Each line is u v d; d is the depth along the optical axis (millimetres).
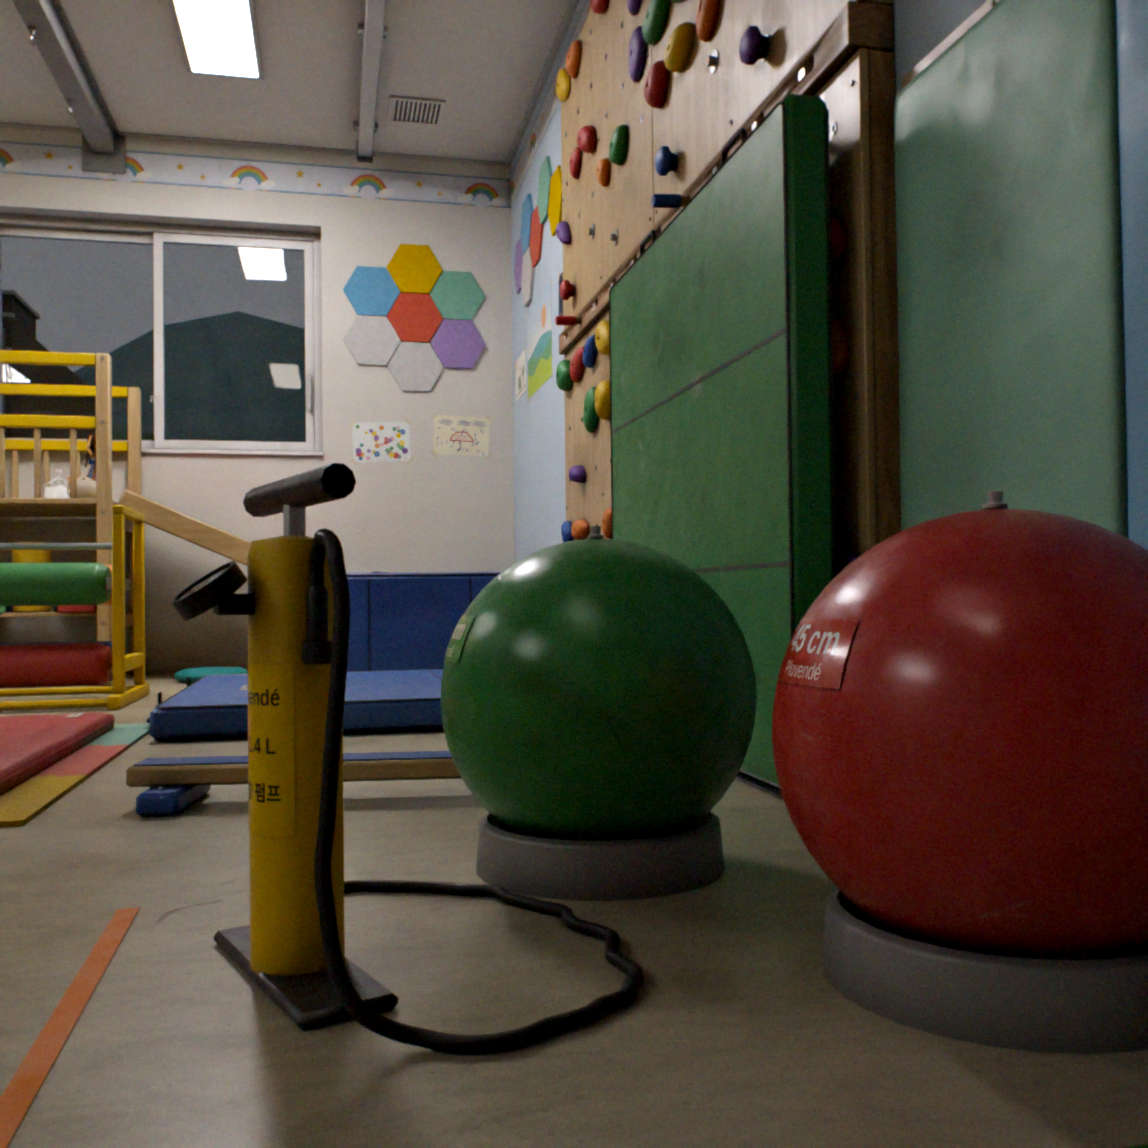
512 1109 747
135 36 4424
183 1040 872
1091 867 799
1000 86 1503
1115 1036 829
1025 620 826
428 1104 756
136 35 4417
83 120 4946
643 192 3105
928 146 1685
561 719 1222
